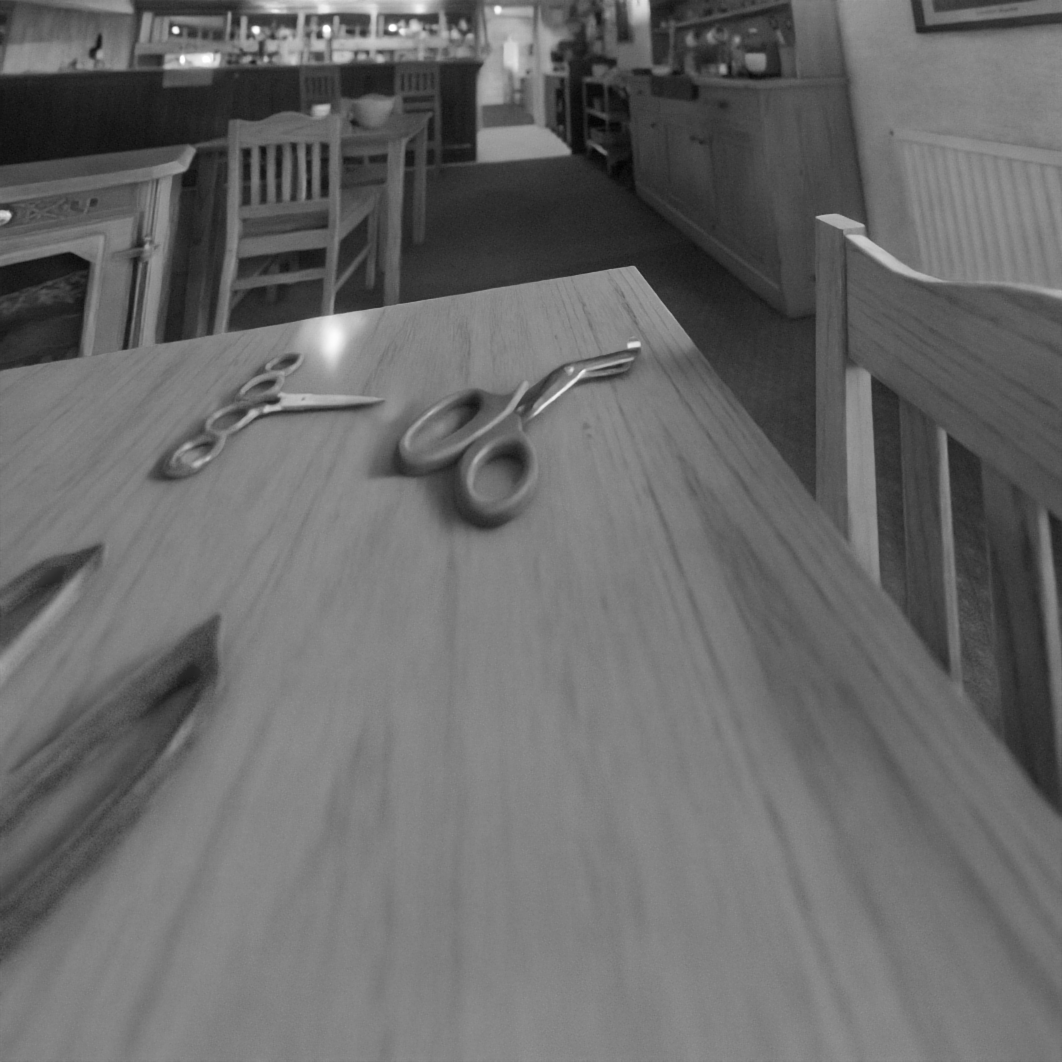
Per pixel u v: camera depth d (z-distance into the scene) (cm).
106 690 16.0
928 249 132.3
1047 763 19.6
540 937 11.2
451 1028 10.1
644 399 28.9
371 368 32.9
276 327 38.7
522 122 692.6
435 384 31.0
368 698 15.5
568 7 664.0
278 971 10.9
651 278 177.0
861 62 162.9
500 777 13.7
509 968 10.8
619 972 10.7
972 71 126.0
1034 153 106.3
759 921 11.3
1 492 23.9
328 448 26.0
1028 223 107.7
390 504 22.5
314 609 18.2
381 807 13.2
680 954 10.9
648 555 19.7
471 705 15.3
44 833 13.0
